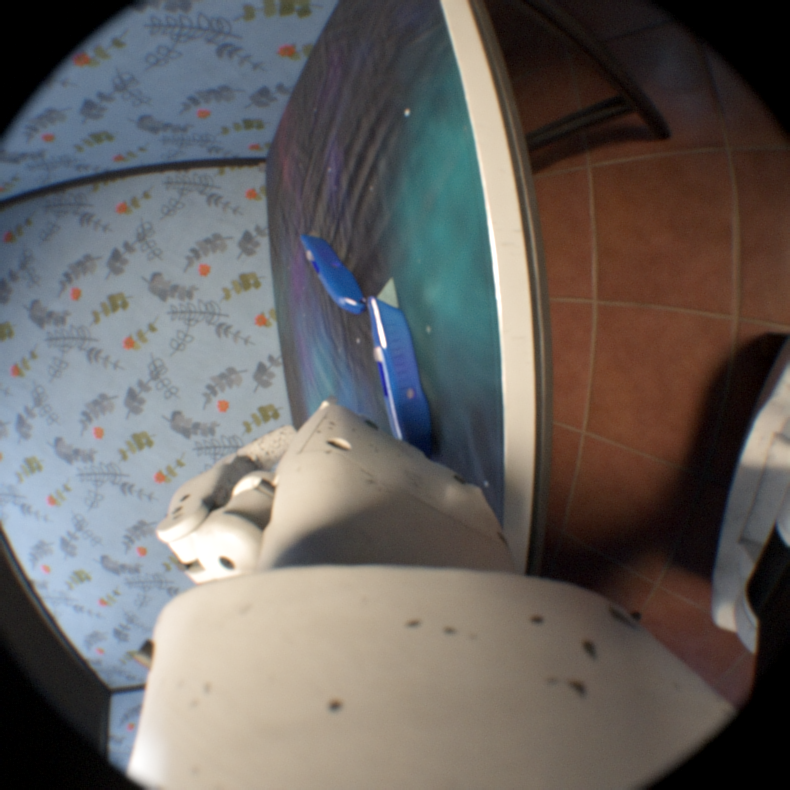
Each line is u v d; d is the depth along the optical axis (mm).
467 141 179
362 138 288
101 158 449
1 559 684
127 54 226
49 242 473
